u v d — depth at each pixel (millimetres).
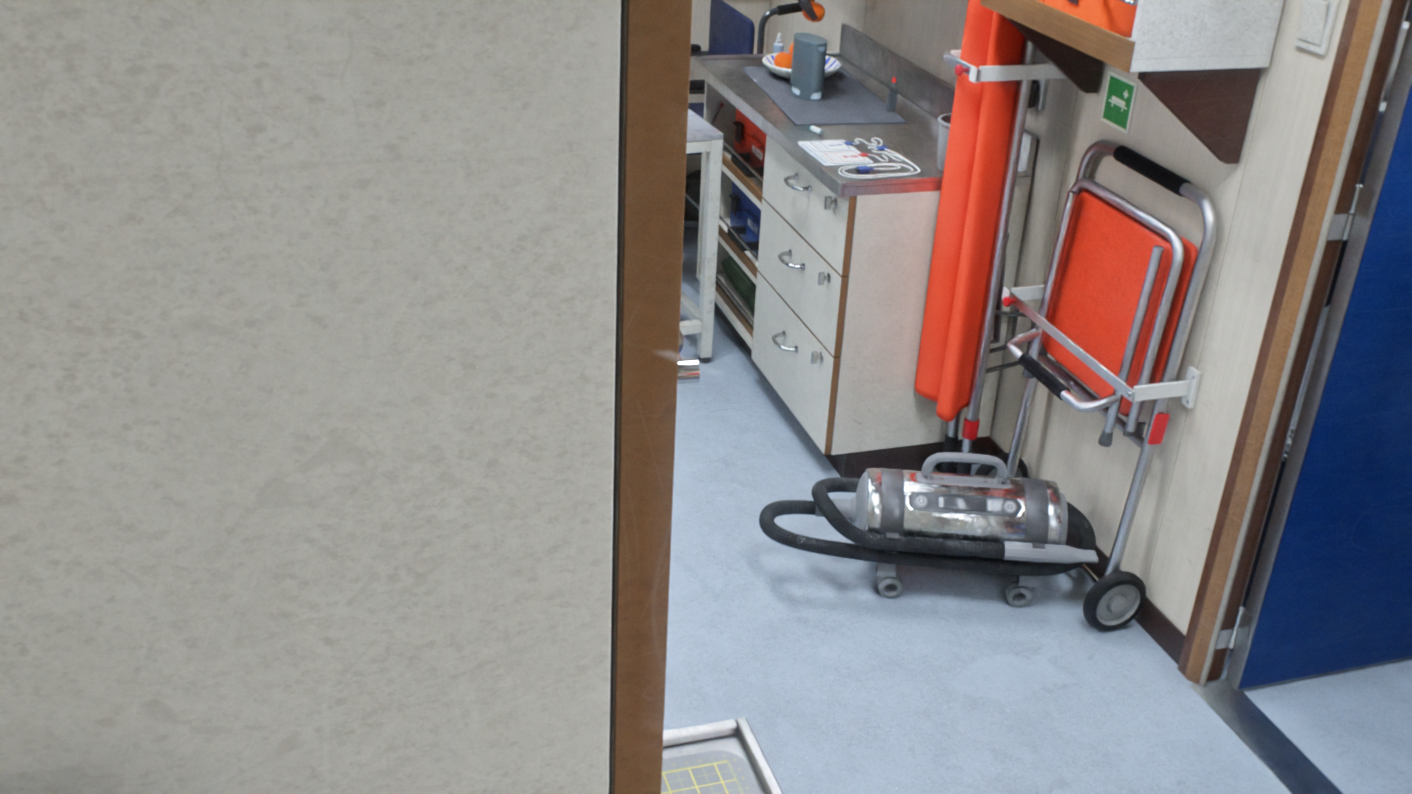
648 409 416
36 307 346
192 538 388
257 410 376
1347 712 2824
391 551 410
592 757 472
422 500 405
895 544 2996
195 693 412
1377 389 2569
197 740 420
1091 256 2978
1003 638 2992
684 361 1106
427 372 387
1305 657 2872
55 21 317
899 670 2877
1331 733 2763
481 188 367
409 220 365
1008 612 3078
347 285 368
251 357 369
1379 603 2864
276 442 383
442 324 381
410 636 426
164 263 351
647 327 403
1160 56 2403
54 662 393
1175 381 2853
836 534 3328
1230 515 2703
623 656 457
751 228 4151
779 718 2725
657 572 445
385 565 412
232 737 423
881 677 2854
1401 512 2751
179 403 369
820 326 3437
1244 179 2587
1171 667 2929
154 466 375
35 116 325
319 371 377
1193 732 2746
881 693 2808
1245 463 2645
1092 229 2972
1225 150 2562
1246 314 2620
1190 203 2748
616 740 474
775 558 3224
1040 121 3254
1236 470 2672
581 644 448
